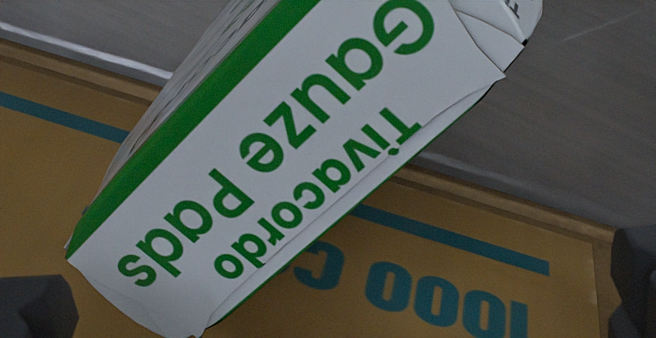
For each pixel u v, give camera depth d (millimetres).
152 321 141
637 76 218
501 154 234
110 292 140
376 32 112
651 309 71
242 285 134
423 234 213
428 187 230
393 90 115
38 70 230
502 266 210
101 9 233
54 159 202
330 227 127
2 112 212
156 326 141
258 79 117
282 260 131
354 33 112
